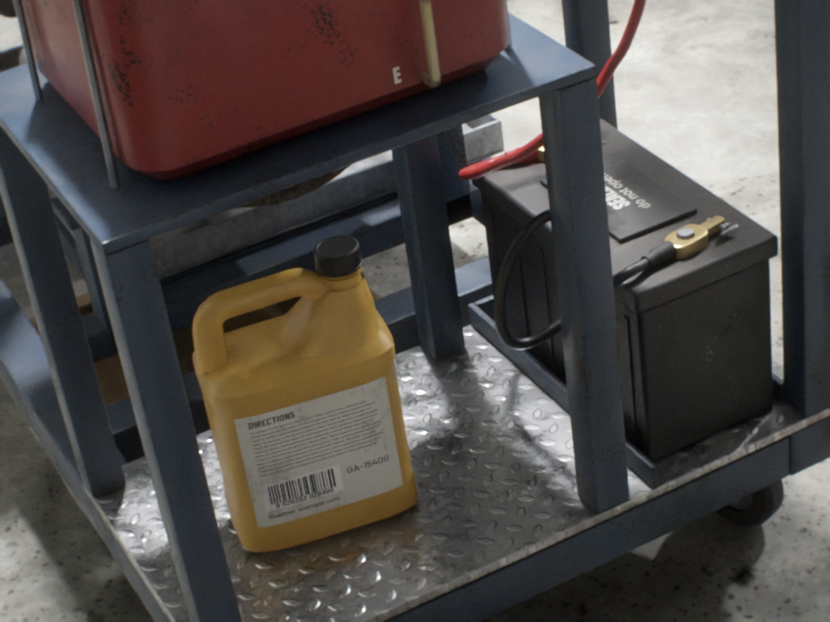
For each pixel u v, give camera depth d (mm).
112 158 1525
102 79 1487
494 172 2041
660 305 1843
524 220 1981
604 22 2115
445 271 2089
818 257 1870
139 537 1937
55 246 1837
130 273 1493
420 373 2124
